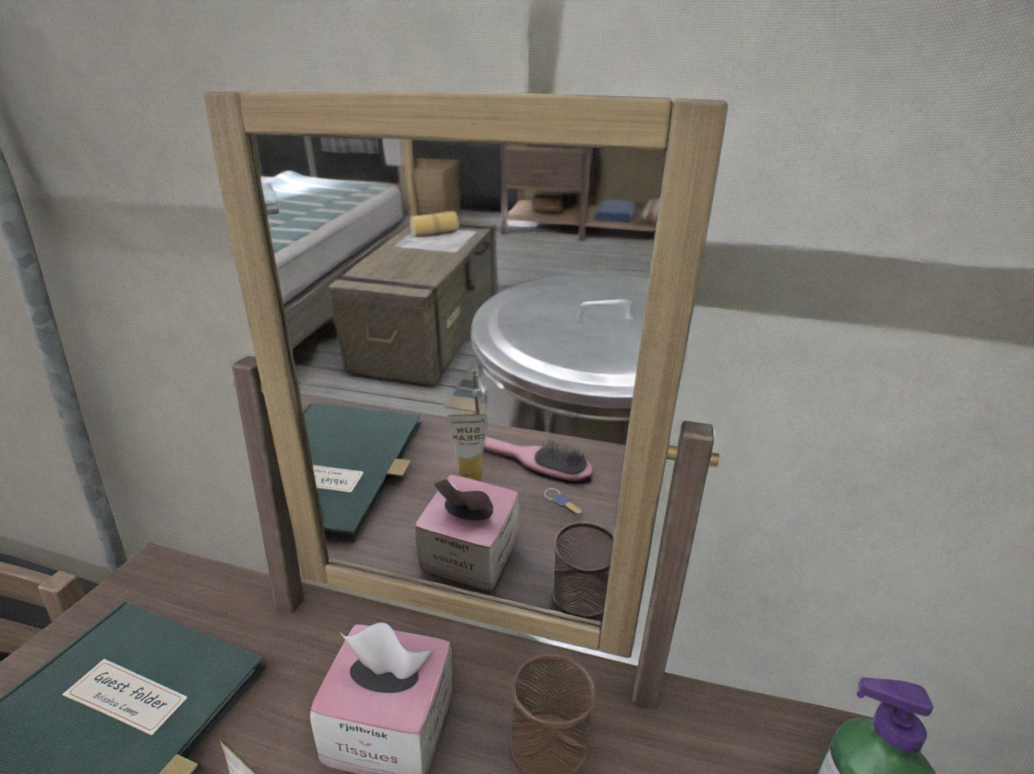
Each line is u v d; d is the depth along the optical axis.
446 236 0.505
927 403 0.565
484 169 0.470
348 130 0.477
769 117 0.507
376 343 0.578
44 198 0.783
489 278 0.512
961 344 0.536
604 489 0.584
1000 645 0.659
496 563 0.675
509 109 0.435
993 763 0.726
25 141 0.749
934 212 0.502
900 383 0.566
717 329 0.598
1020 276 0.503
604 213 0.459
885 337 0.555
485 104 0.438
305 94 0.473
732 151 0.528
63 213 0.785
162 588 0.822
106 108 0.698
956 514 0.606
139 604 0.793
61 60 0.686
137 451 0.936
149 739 0.599
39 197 0.784
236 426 0.832
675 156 0.419
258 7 0.587
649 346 0.491
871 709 0.738
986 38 0.450
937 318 0.535
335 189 0.514
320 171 0.510
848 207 0.518
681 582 0.591
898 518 0.623
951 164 0.484
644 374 0.504
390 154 0.485
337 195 0.516
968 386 0.549
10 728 0.614
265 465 0.688
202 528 0.953
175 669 0.678
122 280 0.801
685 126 0.408
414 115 0.457
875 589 0.665
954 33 0.452
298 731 0.638
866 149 0.496
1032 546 0.599
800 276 0.555
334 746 0.583
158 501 0.972
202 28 0.620
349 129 0.476
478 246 0.501
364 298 0.558
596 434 0.556
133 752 0.587
